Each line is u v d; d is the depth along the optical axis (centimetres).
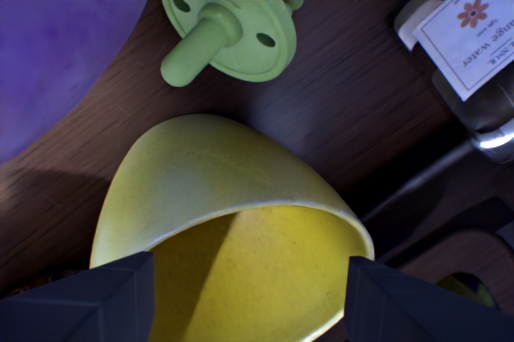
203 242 32.3
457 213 36.8
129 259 9.5
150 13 25.6
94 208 31.4
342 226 28.2
